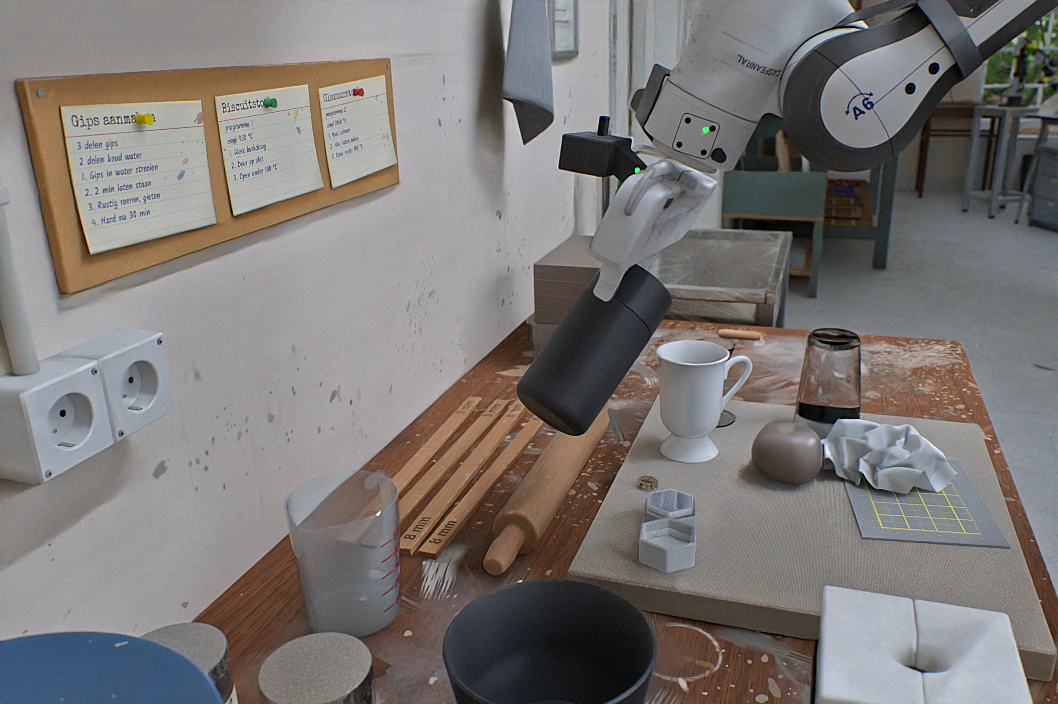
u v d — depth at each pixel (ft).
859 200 18.327
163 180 2.338
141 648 1.640
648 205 2.338
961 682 1.756
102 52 2.162
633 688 1.867
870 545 2.737
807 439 3.058
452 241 4.284
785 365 4.516
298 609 2.663
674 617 2.580
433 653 2.455
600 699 2.193
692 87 2.377
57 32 2.034
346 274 3.357
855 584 2.546
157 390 2.249
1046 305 14.144
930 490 3.021
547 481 3.069
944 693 1.728
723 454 3.357
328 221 3.205
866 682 1.763
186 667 1.586
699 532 2.834
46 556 2.127
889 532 2.789
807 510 2.947
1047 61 19.207
